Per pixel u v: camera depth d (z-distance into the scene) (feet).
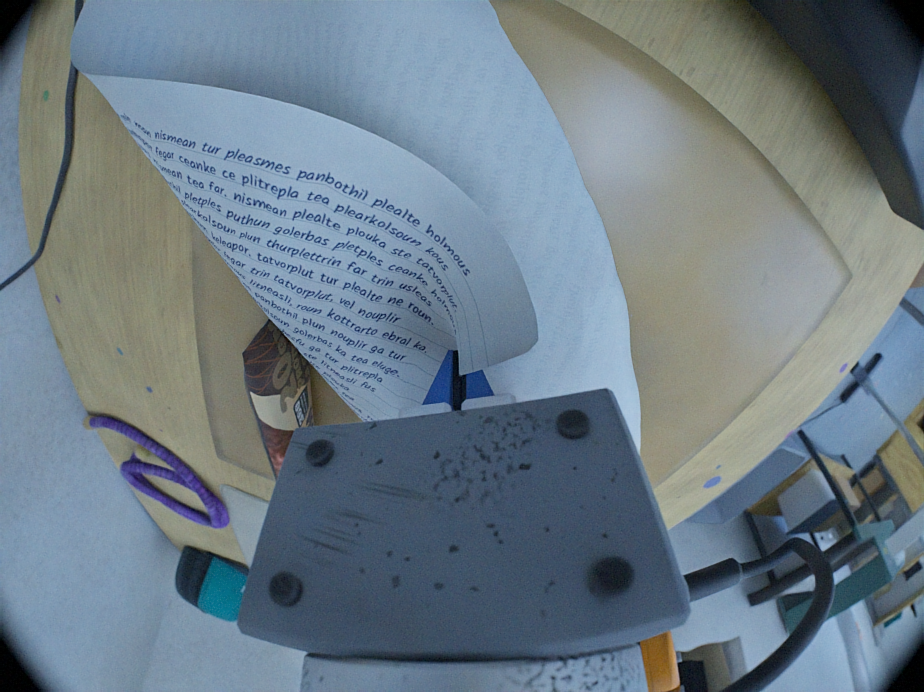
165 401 0.795
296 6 0.282
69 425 0.850
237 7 0.291
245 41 0.328
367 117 0.330
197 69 0.326
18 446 0.544
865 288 0.500
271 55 0.344
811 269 0.497
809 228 0.450
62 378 0.791
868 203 0.387
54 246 0.494
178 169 0.260
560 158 0.329
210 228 0.328
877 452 5.964
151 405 0.815
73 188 0.420
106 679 0.731
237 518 1.190
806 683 2.428
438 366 0.472
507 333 0.294
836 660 2.769
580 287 0.382
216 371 0.706
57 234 0.477
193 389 0.752
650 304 0.573
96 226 0.481
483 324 0.322
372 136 0.247
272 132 0.239
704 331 0.601
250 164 0.263
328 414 0.766
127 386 0.775
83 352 0.706
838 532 7.095
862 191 0.377
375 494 0.187
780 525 6.141
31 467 0.606
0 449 0.450
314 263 0.366
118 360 0.713
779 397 0.712
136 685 1.033
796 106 0.330
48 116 0.304
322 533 0.170
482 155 0.326
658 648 0.448
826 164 0.372
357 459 0.209
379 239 0.348
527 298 0.266
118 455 1.077
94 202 0.449
